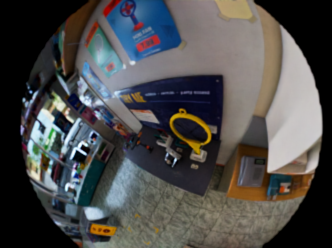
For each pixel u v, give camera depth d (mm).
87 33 201
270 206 439
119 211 1256
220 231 609
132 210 1238
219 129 561
